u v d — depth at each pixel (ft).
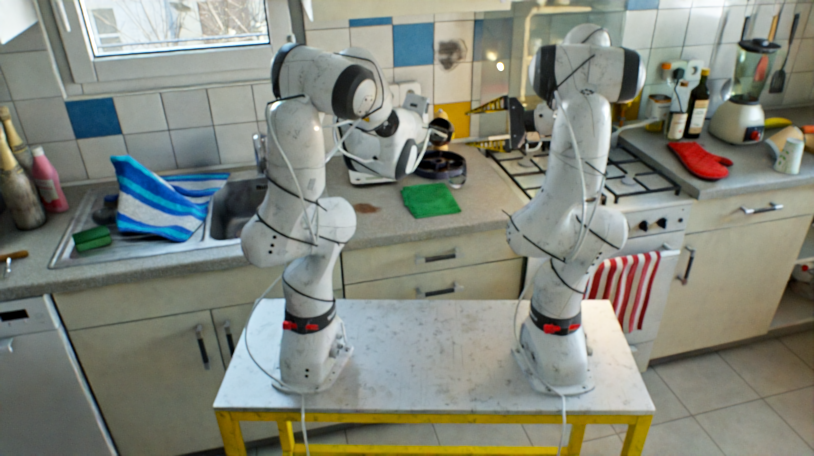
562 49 3.610
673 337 7.593
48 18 5.748
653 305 7.045
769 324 7.993
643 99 7.847
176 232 5.524
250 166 6.892
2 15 4.868
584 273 3.997
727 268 7.176
